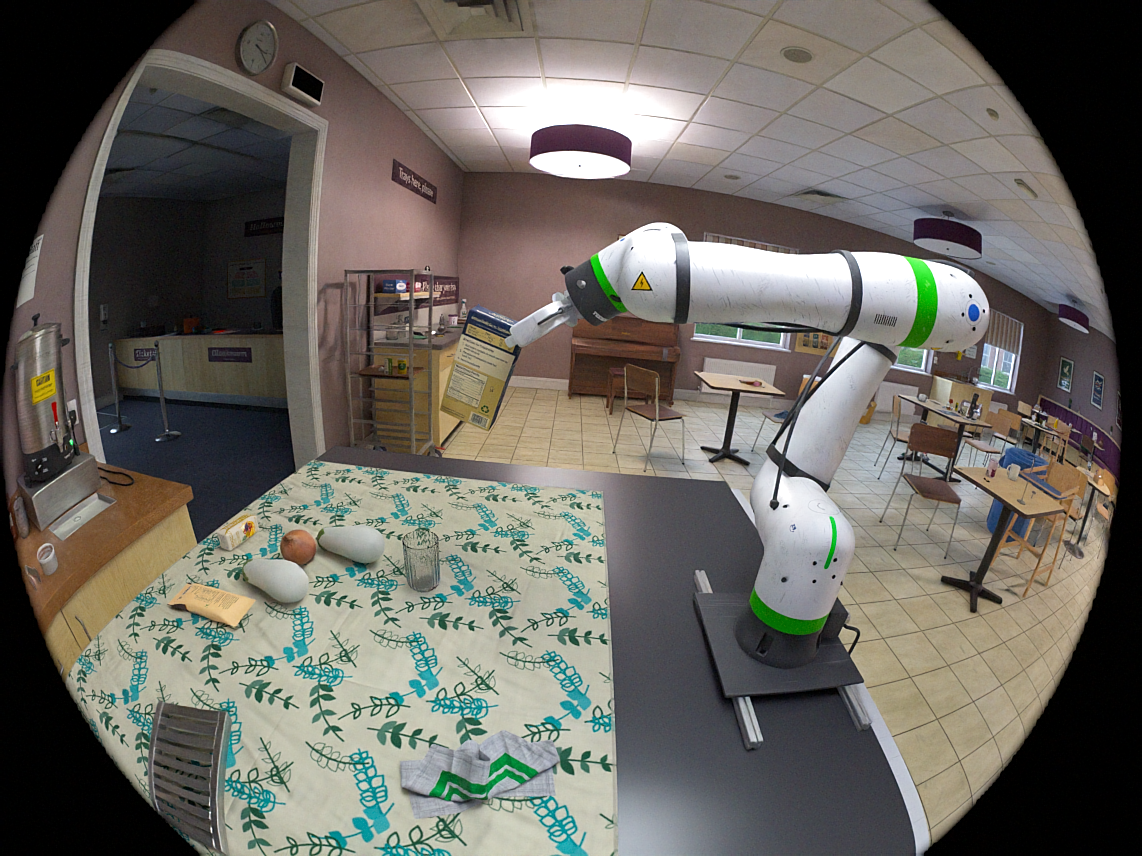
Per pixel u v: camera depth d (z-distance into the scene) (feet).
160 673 1.399
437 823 1.173
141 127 6.160
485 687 1.881
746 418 18.382
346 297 8.918
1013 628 4.908
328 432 9.430
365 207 9.747
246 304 19.821
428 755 1.451
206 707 1.352
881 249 18.036
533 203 18.307
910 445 8.731
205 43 2.955
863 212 15.302
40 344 1.699
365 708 1.646
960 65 3.047
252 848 0.760
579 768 1.489
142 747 0.899
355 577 2.547
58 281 2.200
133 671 1.304
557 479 4.263
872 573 7.445
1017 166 5.000
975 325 1.353
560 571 2.851
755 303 1.602
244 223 18.492
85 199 2.216
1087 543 6.556
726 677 1.892
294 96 5.724
